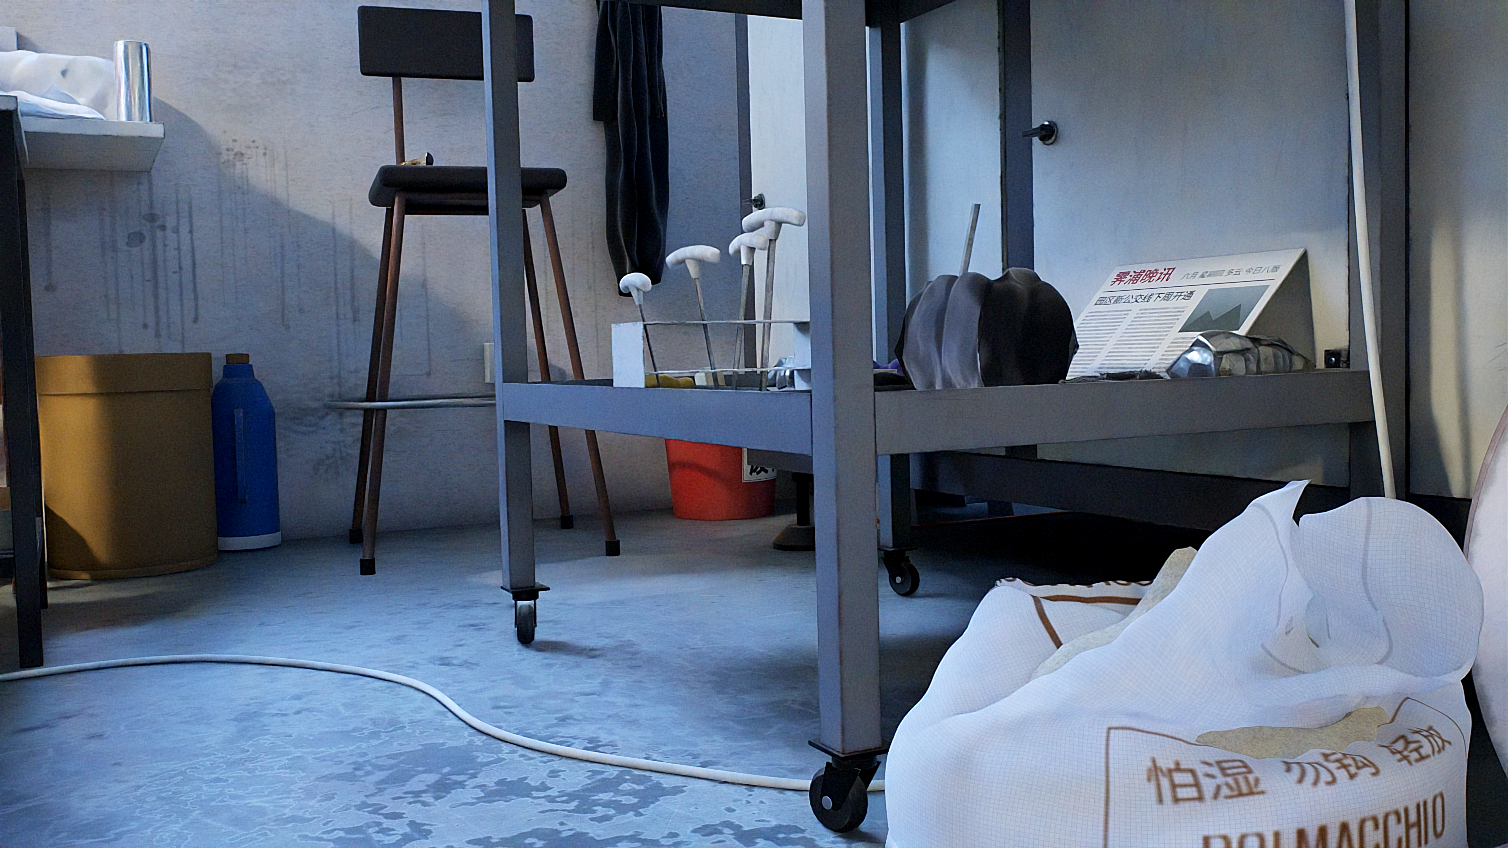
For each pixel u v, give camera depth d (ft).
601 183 9.976
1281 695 2.095
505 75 5.467
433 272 9.433
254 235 8.887
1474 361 3.895
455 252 9.499
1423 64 3.995
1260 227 4.566
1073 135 5.383
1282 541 2.196
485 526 9.471
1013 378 4.188
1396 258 3.985
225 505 8.478
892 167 6.325
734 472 9.399
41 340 8.343
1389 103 3.948
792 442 3.315
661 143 9.991
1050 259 5.544
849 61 3.111
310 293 9.061
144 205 8.581
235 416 8.317
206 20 8.709
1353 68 3.802
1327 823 2.090
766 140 7.709
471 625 5.981
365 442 8.690
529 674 5.031
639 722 4.337
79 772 3.962
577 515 9.974
